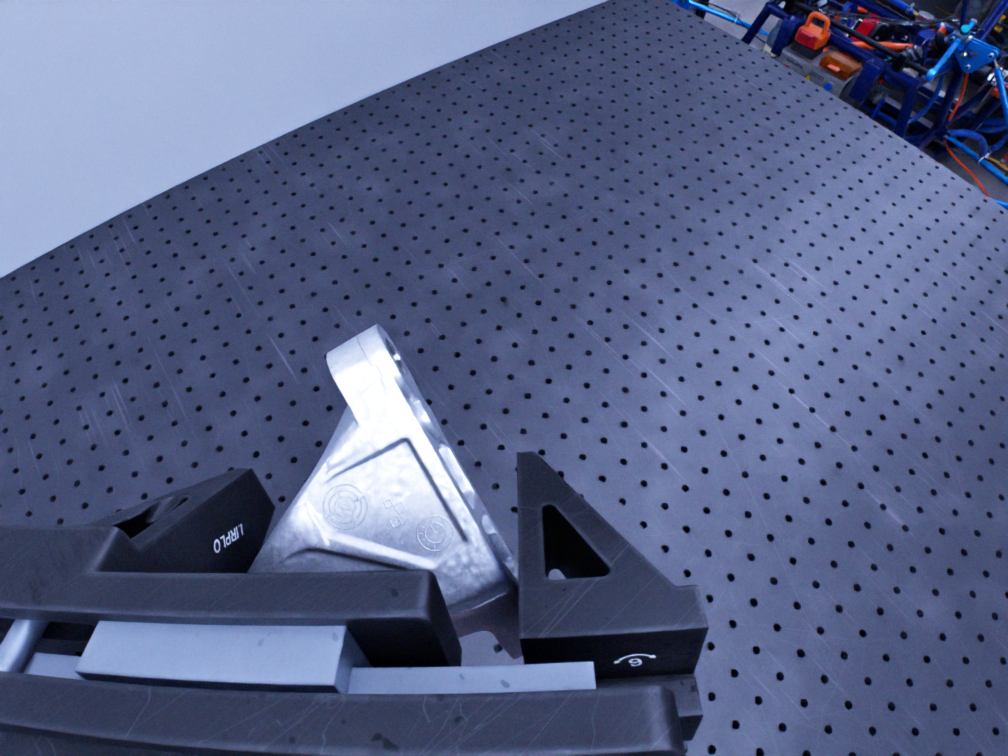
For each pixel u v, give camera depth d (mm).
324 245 597
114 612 74
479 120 708
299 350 528
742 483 462
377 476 119
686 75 768
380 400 118
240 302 558
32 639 78
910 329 545
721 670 388
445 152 675
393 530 118
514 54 790
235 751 59
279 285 569
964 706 368
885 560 427
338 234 605
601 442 494
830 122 720
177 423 495
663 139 692
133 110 555
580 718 59
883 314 554
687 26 841
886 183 659
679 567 427
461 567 117
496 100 731
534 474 121
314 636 72
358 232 607
